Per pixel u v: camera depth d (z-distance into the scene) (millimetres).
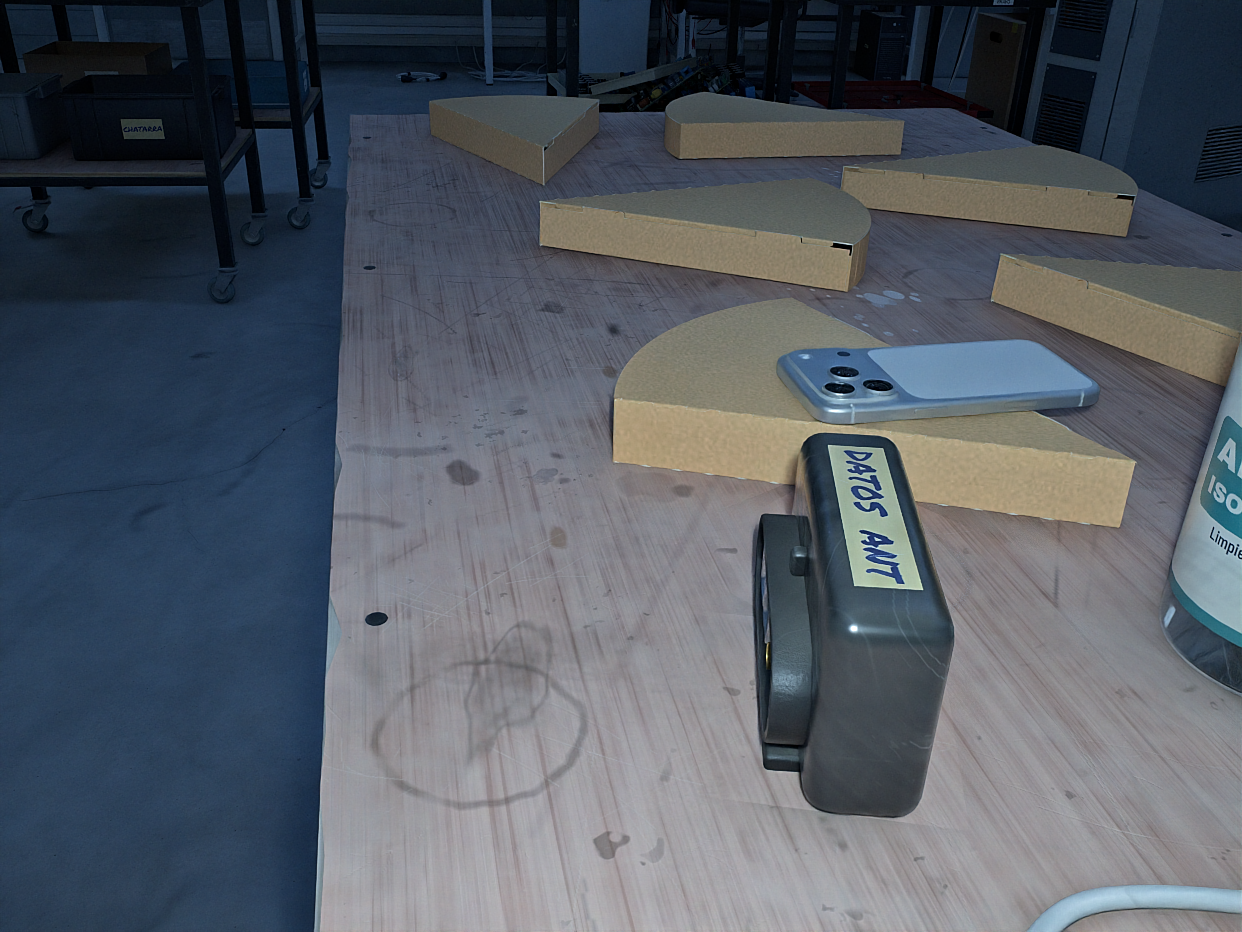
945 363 563
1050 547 494
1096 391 540
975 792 361
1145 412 622
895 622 313
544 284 781
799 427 521
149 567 1896
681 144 1113
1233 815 355
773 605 361
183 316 2917
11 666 1657
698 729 383
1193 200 3231
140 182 2814
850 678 319
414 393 616
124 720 1562
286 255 3382
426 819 344
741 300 764
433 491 522
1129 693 407
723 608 446
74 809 1415
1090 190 916
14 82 3042
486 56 5936
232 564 1911
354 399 607
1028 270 745
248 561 1921
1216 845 344
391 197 967
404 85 5941
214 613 1787
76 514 2039
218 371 2616
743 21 5476
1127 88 2944
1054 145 3289
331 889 320
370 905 315
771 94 3867
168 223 3635
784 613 357
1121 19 2913
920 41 4576
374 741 373
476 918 312
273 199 3922
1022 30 3595
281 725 1563
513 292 764
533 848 335
